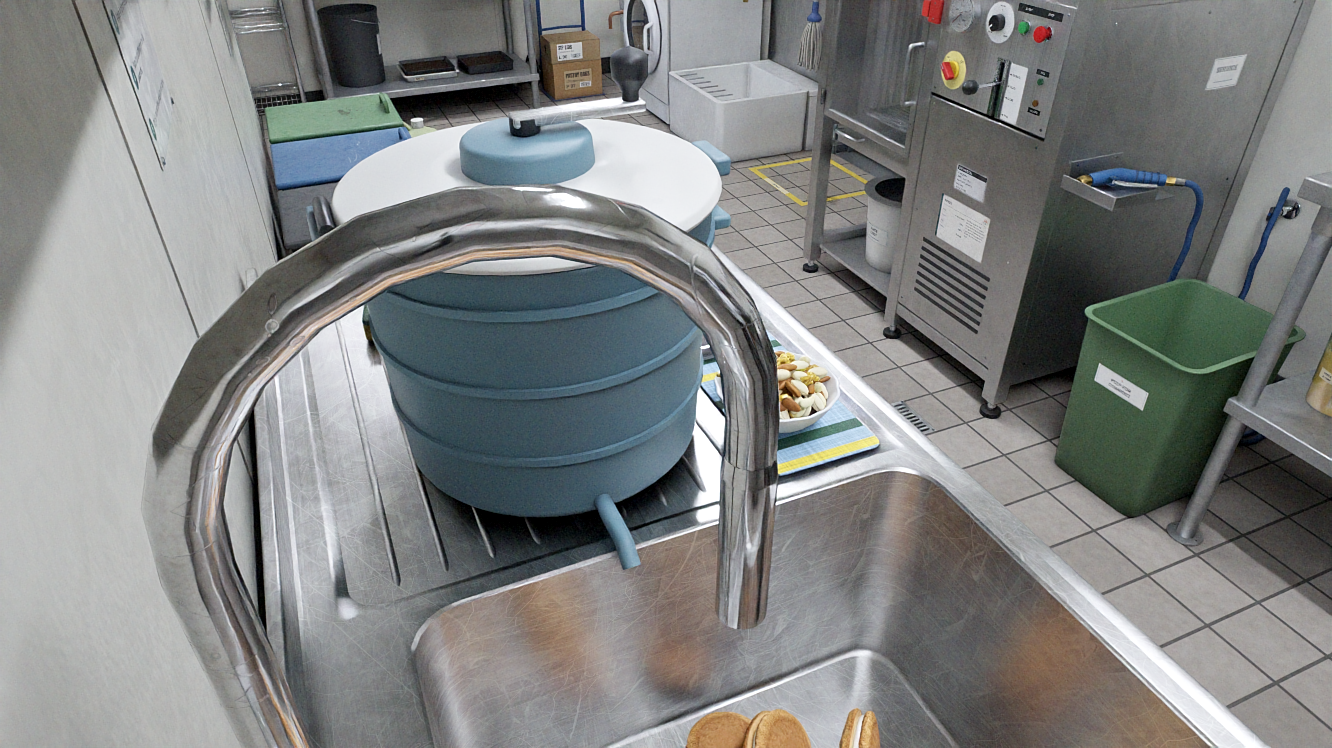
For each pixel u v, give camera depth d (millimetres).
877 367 2699
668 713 973
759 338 321
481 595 775
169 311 650
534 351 714
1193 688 686
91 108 565
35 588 303
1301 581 1960
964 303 2454
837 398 938
